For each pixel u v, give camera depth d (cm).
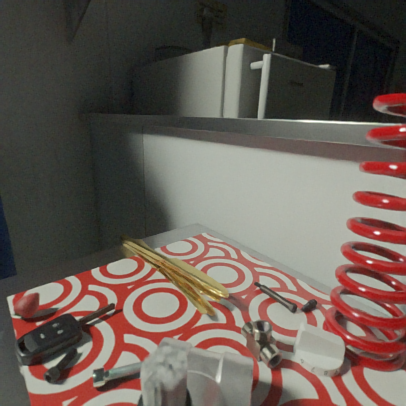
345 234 36.2
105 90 107.6
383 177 31.5
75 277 37.6
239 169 49.0
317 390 22.8
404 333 25.0
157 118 60.8
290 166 40.8
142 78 103.3
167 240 49.9
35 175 99.6
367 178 32.9
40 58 91.3
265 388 22.8
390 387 23.2
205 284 32.6
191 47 127.6
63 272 38.9
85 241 119.0
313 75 89.0
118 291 34.9
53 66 94.3
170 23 117.8
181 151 61.7
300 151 39.1
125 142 83.5
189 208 63.3
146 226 82.5
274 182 43.6
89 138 108.6
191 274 34.6
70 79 98.7
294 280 38.4
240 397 18.2
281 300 32.8
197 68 78.8
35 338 25.7
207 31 84.3
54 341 25.5
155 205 75.8
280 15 161.0
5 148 91.6
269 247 46.8
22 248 103.3
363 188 33.4
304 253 41.6
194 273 34.8
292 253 43.3
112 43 104.7
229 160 50.5
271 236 46.0
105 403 21.3
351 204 34.9
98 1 97.9
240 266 41.7
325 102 98.8
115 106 111.9
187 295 32.6
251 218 48.8
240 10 140.6
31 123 94.5
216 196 55.2
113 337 27.7
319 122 32.8
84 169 110.5
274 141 42.2
